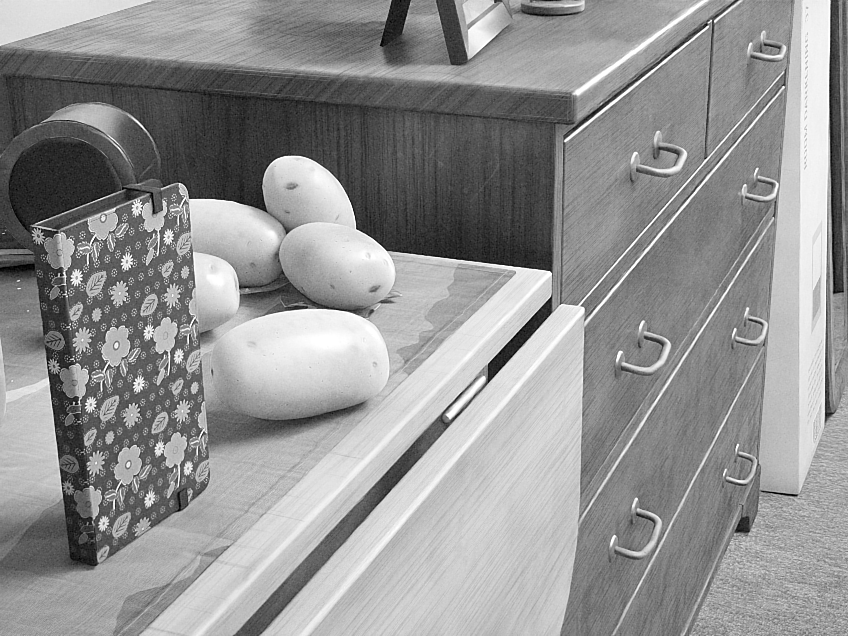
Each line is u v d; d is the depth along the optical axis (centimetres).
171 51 114.4
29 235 98.8
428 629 79.1
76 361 61.4
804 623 191.3
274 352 75.1
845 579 201.0
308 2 134.4
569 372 98.5
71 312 60.6
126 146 99.4
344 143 109.2
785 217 207.9
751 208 180.8
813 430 231.9
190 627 60.7
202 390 69.4
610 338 124.2
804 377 219.9
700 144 147.8
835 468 231.1
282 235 96.7
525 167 104.1
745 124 170.6
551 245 105.5
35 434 77.5
